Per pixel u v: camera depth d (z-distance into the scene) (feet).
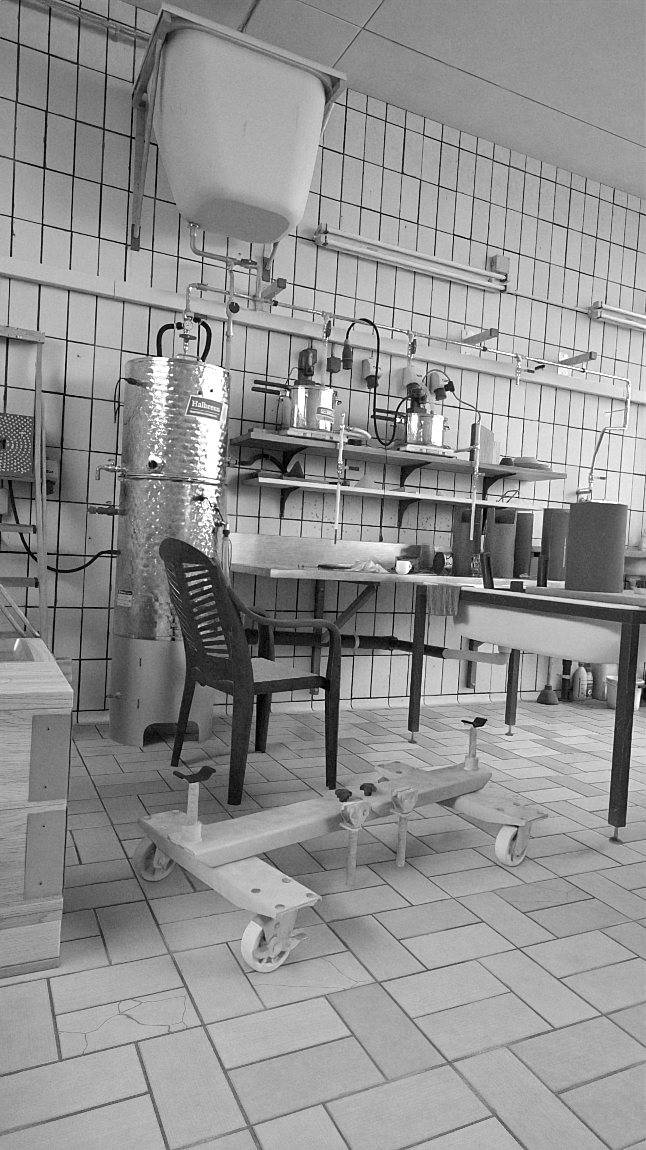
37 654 6.175
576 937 5.668
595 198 15.445
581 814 8.463
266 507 12.561
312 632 13.085
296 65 10.192
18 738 4.683
